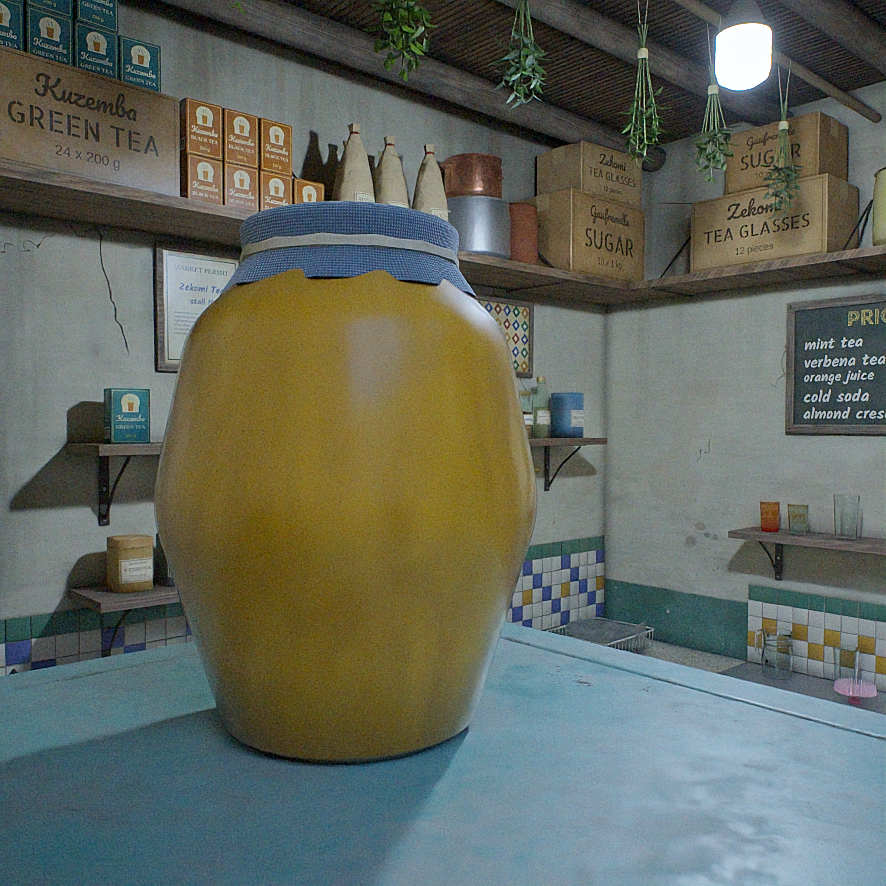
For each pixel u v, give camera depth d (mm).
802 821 346
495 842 328
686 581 2880
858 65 2274
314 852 320
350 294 382
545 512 2911
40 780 383
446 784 380
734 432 2738
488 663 435
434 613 383
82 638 1867
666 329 2921
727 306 2748
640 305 2999
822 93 2466
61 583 1841
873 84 2399
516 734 442
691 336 2849
